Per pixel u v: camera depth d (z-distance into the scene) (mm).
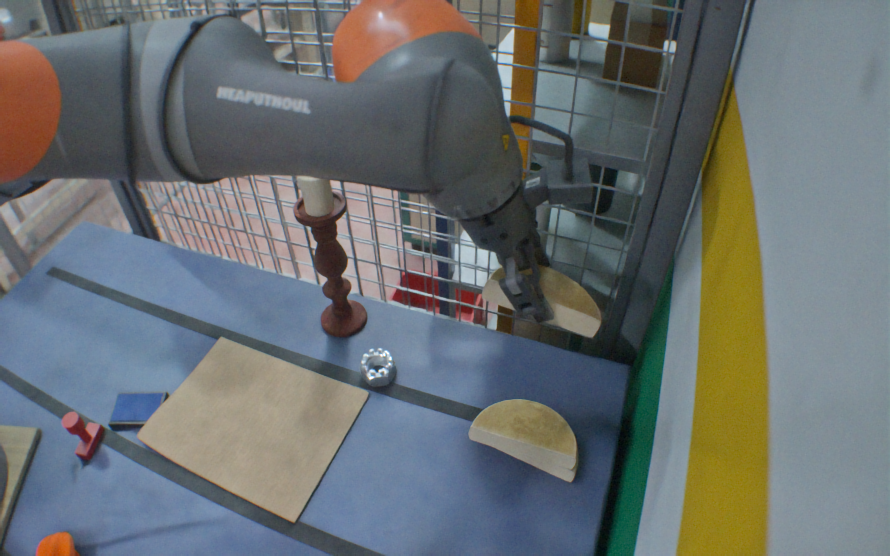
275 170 399
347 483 681
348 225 1005
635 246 752
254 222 2455
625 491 666
